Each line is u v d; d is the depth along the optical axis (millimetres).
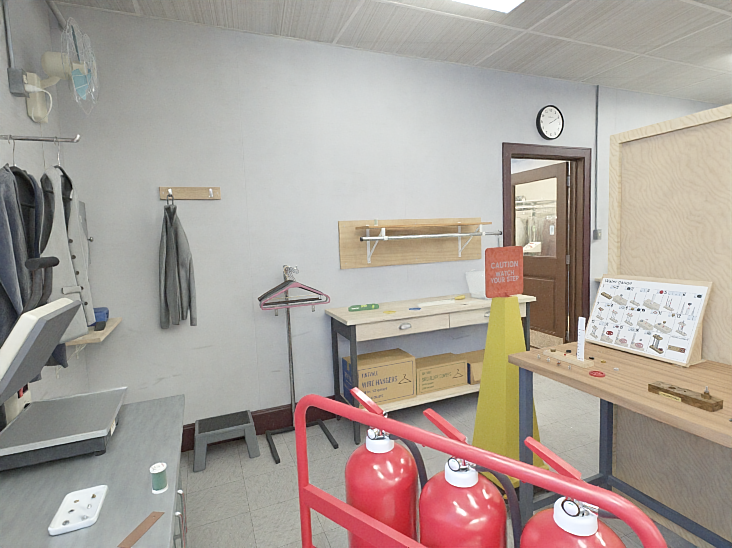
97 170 2372
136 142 2439
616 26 2763
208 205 2621
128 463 959
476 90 3365
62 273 1372
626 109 4084
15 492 863
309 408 2972
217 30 2569
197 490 2234
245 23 2533
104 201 2397
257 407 2838
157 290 2540
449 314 2864
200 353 2666
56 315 955
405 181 3166
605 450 1904
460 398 3324
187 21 2480
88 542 708
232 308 2725
